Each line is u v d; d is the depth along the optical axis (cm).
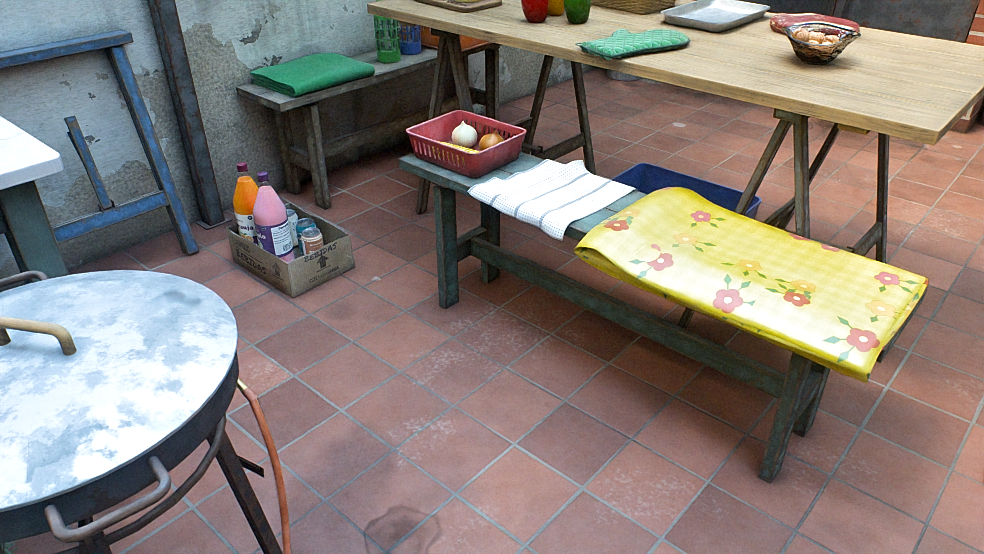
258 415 115.5
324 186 269.0
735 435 173.6
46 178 221.7
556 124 350.0
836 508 155.2
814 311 137.0
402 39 286.9
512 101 378.4
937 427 175.9
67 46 207.4
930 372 193.4
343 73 256.3
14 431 75.0
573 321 212.9
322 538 148.7
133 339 87.9
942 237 255.7
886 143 208.4
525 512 154.3
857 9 349.5
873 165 308.8
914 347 202.5
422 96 329.0
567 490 159.4
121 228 245.0
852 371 130.8
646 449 169.7
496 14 220.7
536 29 205.1
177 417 79.9
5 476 71.6
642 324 182.3
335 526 151.2
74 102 220.0
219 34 246.7
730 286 145.2
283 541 120.7
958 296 224.2
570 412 180.3
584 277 233.3
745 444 171.1
